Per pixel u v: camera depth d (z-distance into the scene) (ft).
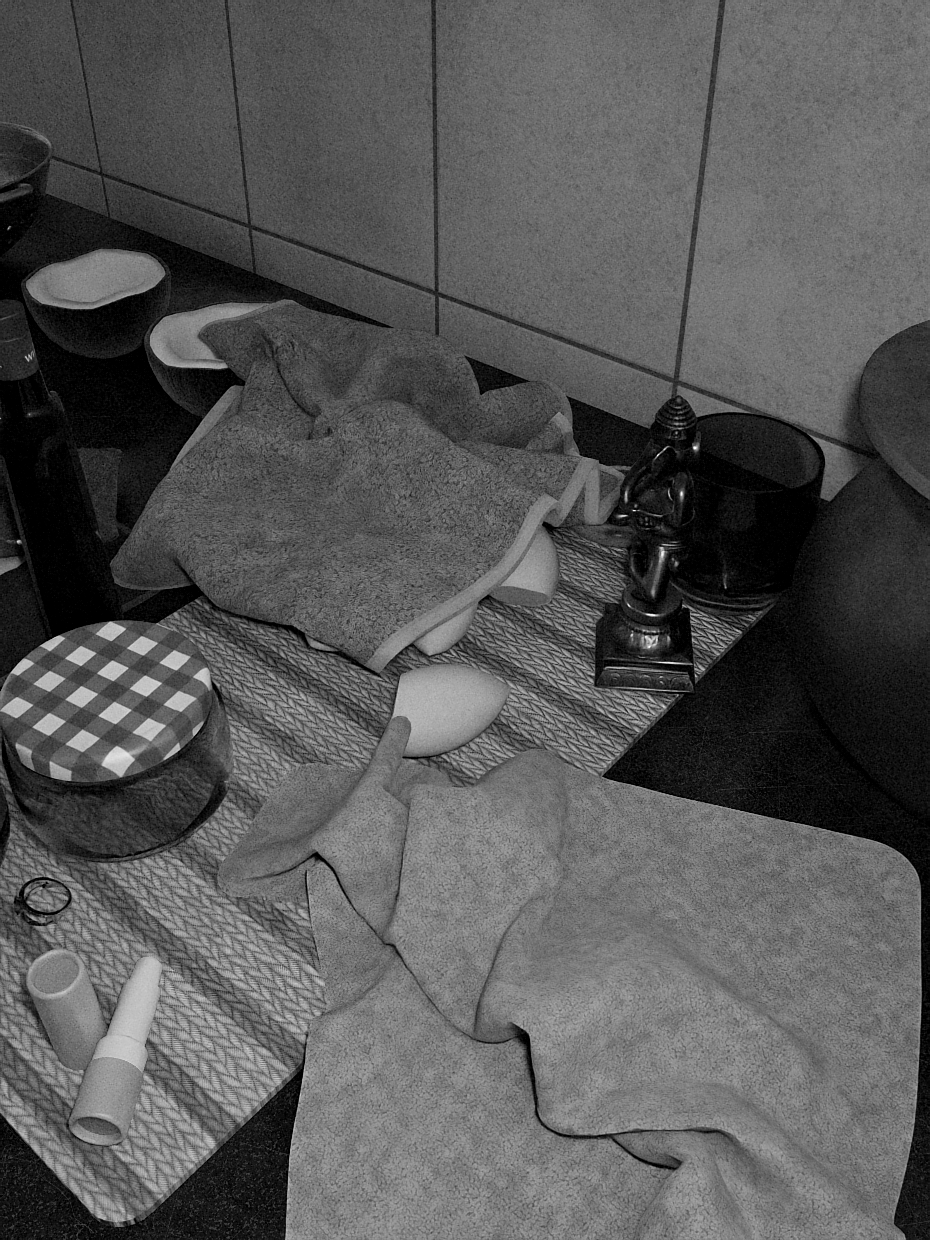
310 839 1.466
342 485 2.038
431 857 1.462
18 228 3.008
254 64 2.744
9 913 1.519
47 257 3.231
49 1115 1.304
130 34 2.985
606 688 1.857
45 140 3.150
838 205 1.987
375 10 2.429
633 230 2.287
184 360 2.368
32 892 1.540
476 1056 1.375
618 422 2.531
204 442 2.019
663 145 2.150
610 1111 1.240
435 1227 1.220
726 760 1.760
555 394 2.339
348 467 2.025
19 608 2.026
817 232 2.037
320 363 2.224
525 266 2.513
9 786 1.692
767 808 1.687
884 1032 1.397
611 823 1.653
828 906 1.542
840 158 1.943
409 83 2.469
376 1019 1.349
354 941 1.480
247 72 2.773
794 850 1.616
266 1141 1.301
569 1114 1.255
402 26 2.404
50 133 3.450
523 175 2.395
